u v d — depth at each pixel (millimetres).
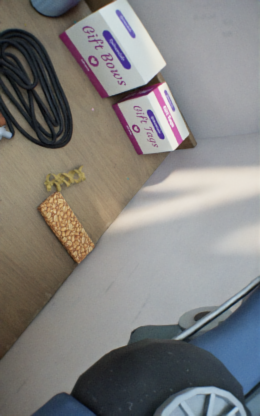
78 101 541
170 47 562
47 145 494
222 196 500
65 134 512
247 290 80
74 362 389
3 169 457
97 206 577
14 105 462
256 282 82
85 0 531
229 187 508
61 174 525
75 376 369
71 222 524
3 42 415
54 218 502
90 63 519
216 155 603
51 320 476
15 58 448
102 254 545
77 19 527
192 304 372
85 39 481
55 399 53
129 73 494
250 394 51
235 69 522
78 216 550
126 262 496
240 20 446
